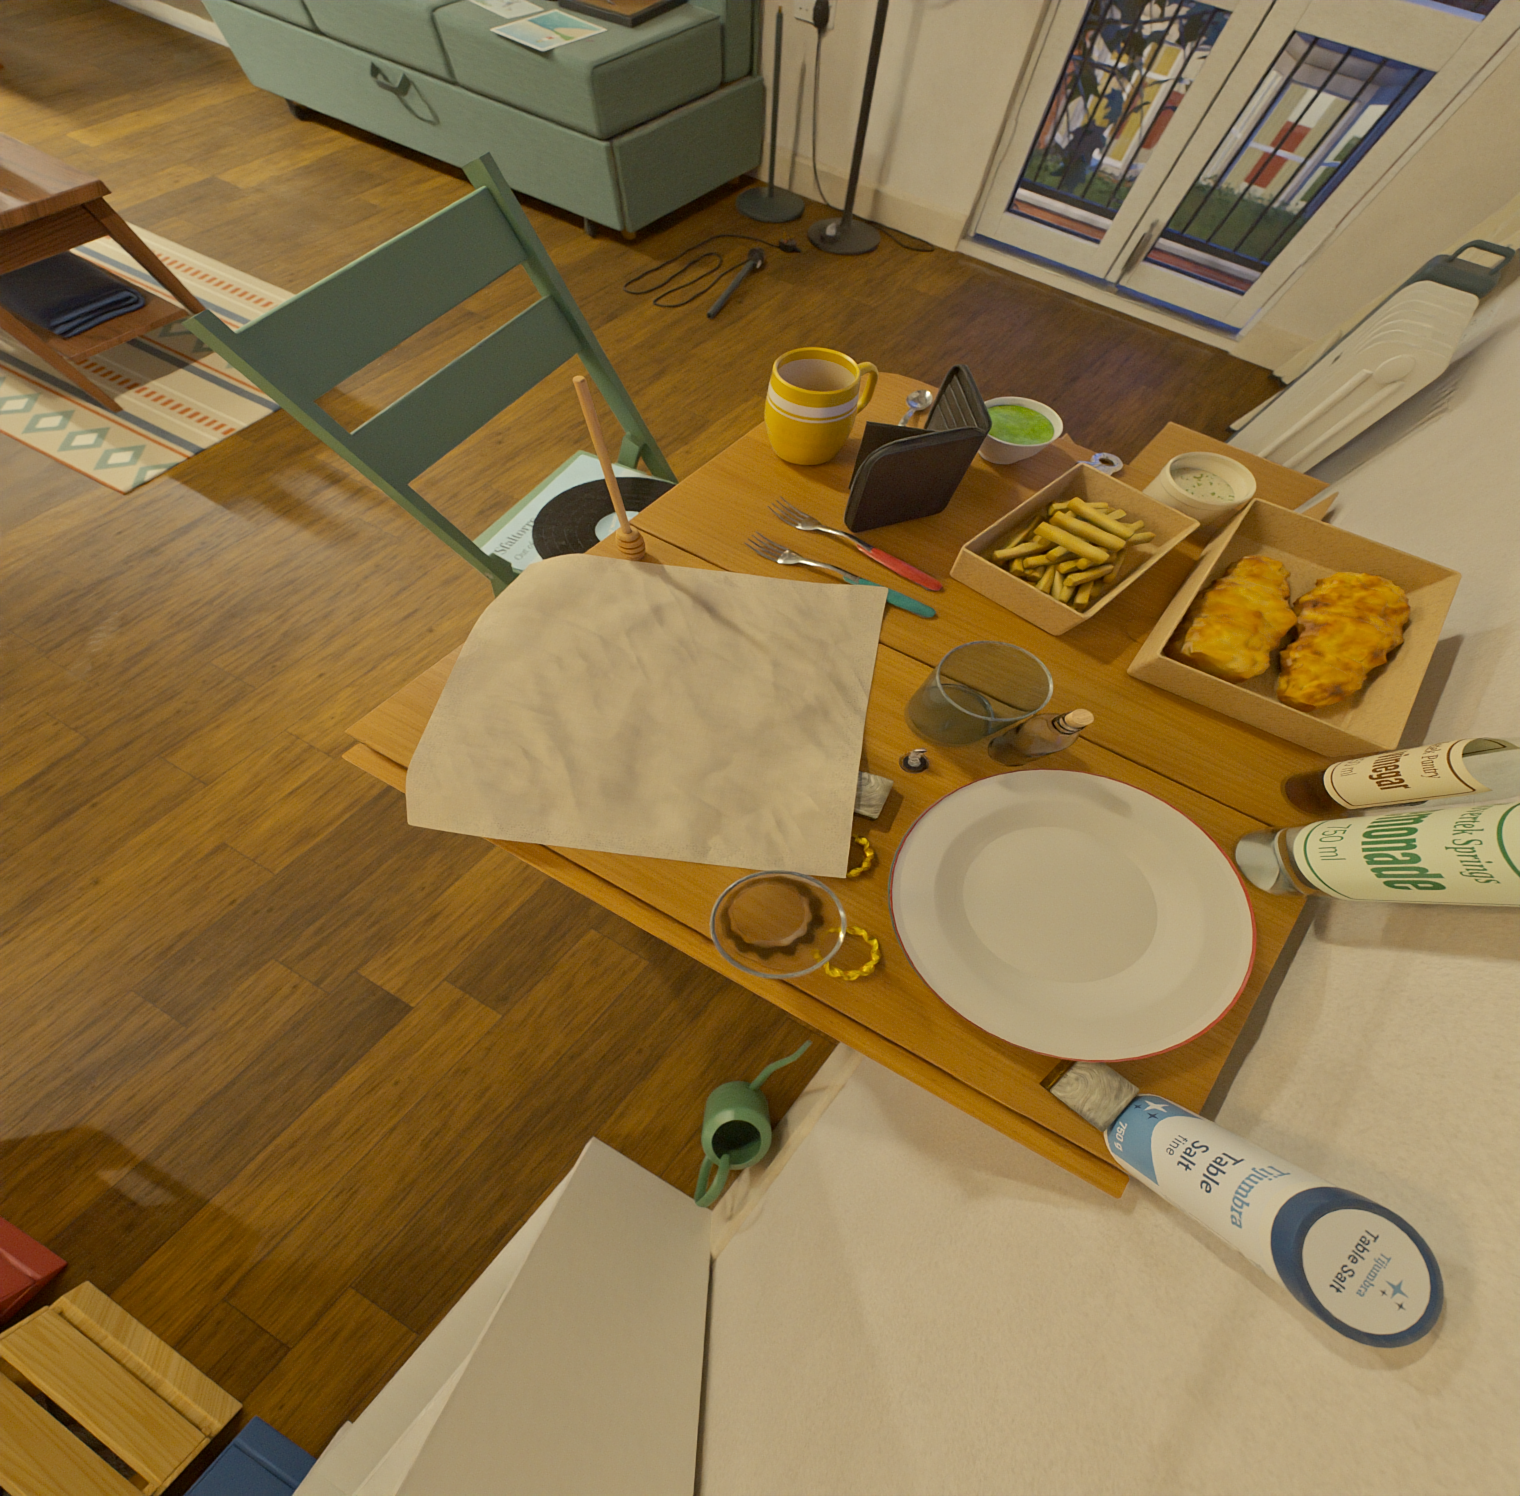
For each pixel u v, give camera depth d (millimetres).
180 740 1152
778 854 407
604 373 760
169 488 1377
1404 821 323
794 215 1911
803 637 476
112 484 1363
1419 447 949
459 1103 954
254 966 1011
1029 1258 421
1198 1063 375
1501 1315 232
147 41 2104
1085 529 470
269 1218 884
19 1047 947
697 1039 1009
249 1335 834
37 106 1916
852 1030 393
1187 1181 291
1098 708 469
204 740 1155
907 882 381
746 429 1558
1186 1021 359
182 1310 840
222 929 1030
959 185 1760
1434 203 1358
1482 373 967
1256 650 456
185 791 1116
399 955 1031
